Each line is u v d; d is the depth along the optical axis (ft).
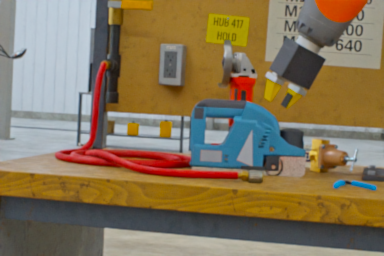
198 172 5.601
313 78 6.179
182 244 19.031
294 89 6.193
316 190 5.315
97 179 5.386
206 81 7.589
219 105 6.117
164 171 5.659
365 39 7.281
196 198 5.255
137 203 5.336
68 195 5.431
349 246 5.165
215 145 6.099
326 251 19.062
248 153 6.082
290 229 5.237
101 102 7.750
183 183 5.320
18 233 5.925
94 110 7.153
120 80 7.757
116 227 5.473
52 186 5.452
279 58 5.996
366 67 7.287
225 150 6.082
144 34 7.695
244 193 5.191
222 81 7.001
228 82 7.015
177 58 7.464
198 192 5.251
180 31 7.624
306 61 6.041
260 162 6.085
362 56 7.292
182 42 7.623
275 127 6.082
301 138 6.137
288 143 6.114
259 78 7.488
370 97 7.291
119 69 7.604
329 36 5.925
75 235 7.091
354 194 5.202
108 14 7.713
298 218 5.126
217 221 5.332
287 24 7.418
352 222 5.059
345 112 7.340
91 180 5.395
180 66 7.461
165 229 5.405
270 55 7.459
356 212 5.052
